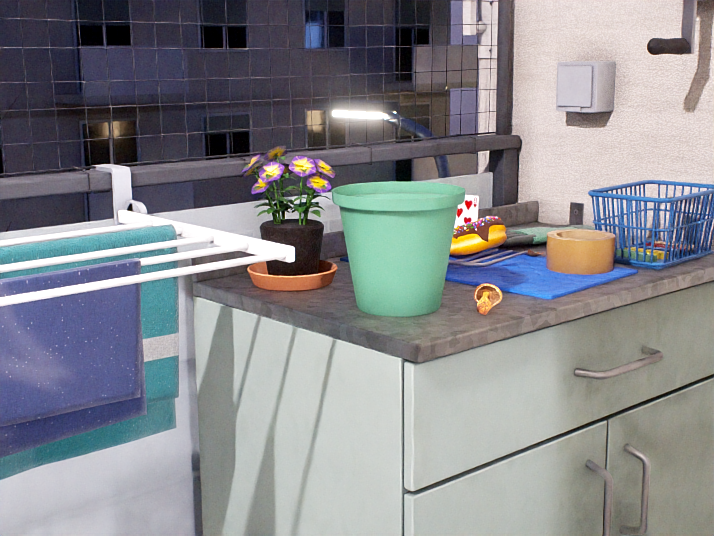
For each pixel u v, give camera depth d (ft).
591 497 4.826
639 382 4.955
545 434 4.517
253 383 4.709
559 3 6.263
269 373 4.602
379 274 4.212
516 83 6.595
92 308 3.572
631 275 5.002
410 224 4.121
